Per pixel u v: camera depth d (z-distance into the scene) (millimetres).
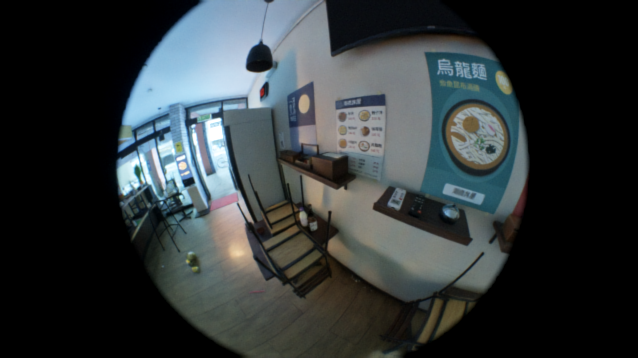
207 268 742
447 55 135
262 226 935
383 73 369
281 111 1141
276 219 982
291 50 738
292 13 433
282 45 811
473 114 157
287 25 591
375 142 515
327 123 712
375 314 476
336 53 403
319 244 736
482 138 149
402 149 428
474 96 128
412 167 411
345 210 809
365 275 833
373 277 751
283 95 1030
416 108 330
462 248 215
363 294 735
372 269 739
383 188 546
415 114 342
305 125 884
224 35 408
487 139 131
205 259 858
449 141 265
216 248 1124
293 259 614
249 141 1206
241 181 1242
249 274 912
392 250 562
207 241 1179
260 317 425
